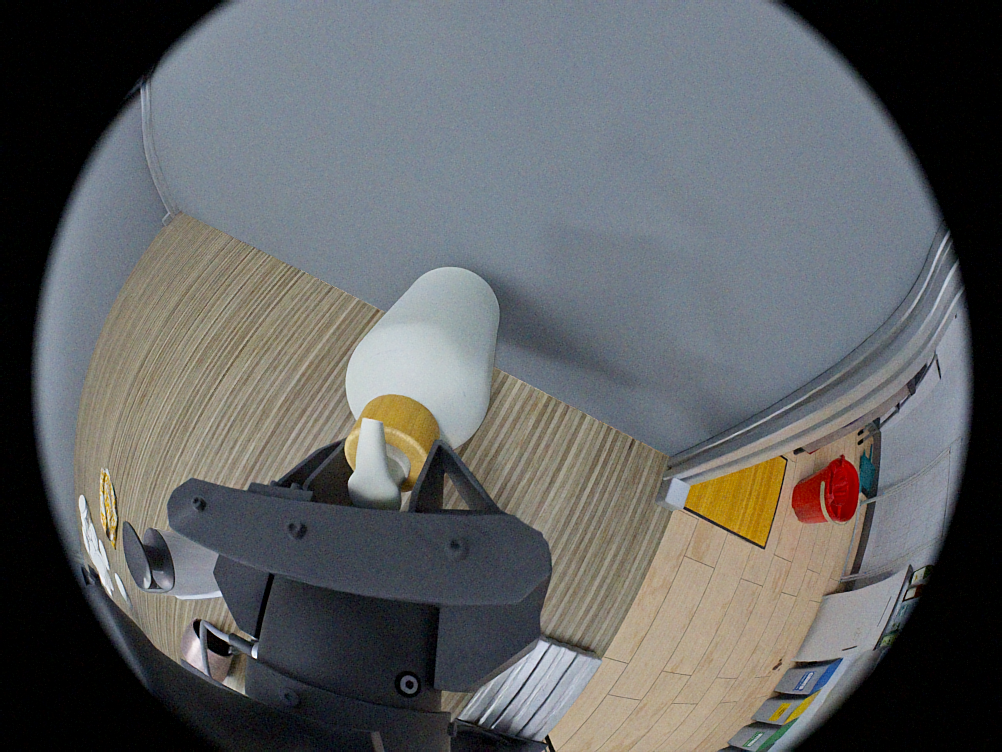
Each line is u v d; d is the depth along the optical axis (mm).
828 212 93
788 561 1037
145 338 406
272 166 267
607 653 921
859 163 51
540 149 161
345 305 448
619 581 331
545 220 204
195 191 407
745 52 54
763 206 119
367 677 55
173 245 504
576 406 403
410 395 149
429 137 182
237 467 348
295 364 409
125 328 411
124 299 442
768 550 1067
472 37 110
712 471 304
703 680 831
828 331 142
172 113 177
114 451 308
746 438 241
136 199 359
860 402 129
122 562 212
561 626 309
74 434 251
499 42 109
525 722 232
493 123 157
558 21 88
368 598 72
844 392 135
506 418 400
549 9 82
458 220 240
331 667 53
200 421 364
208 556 230
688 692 811
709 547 1083
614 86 111
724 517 1128
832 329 139
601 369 314
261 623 70
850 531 1060
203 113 195
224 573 79
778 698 564
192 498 66
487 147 174
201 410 370
